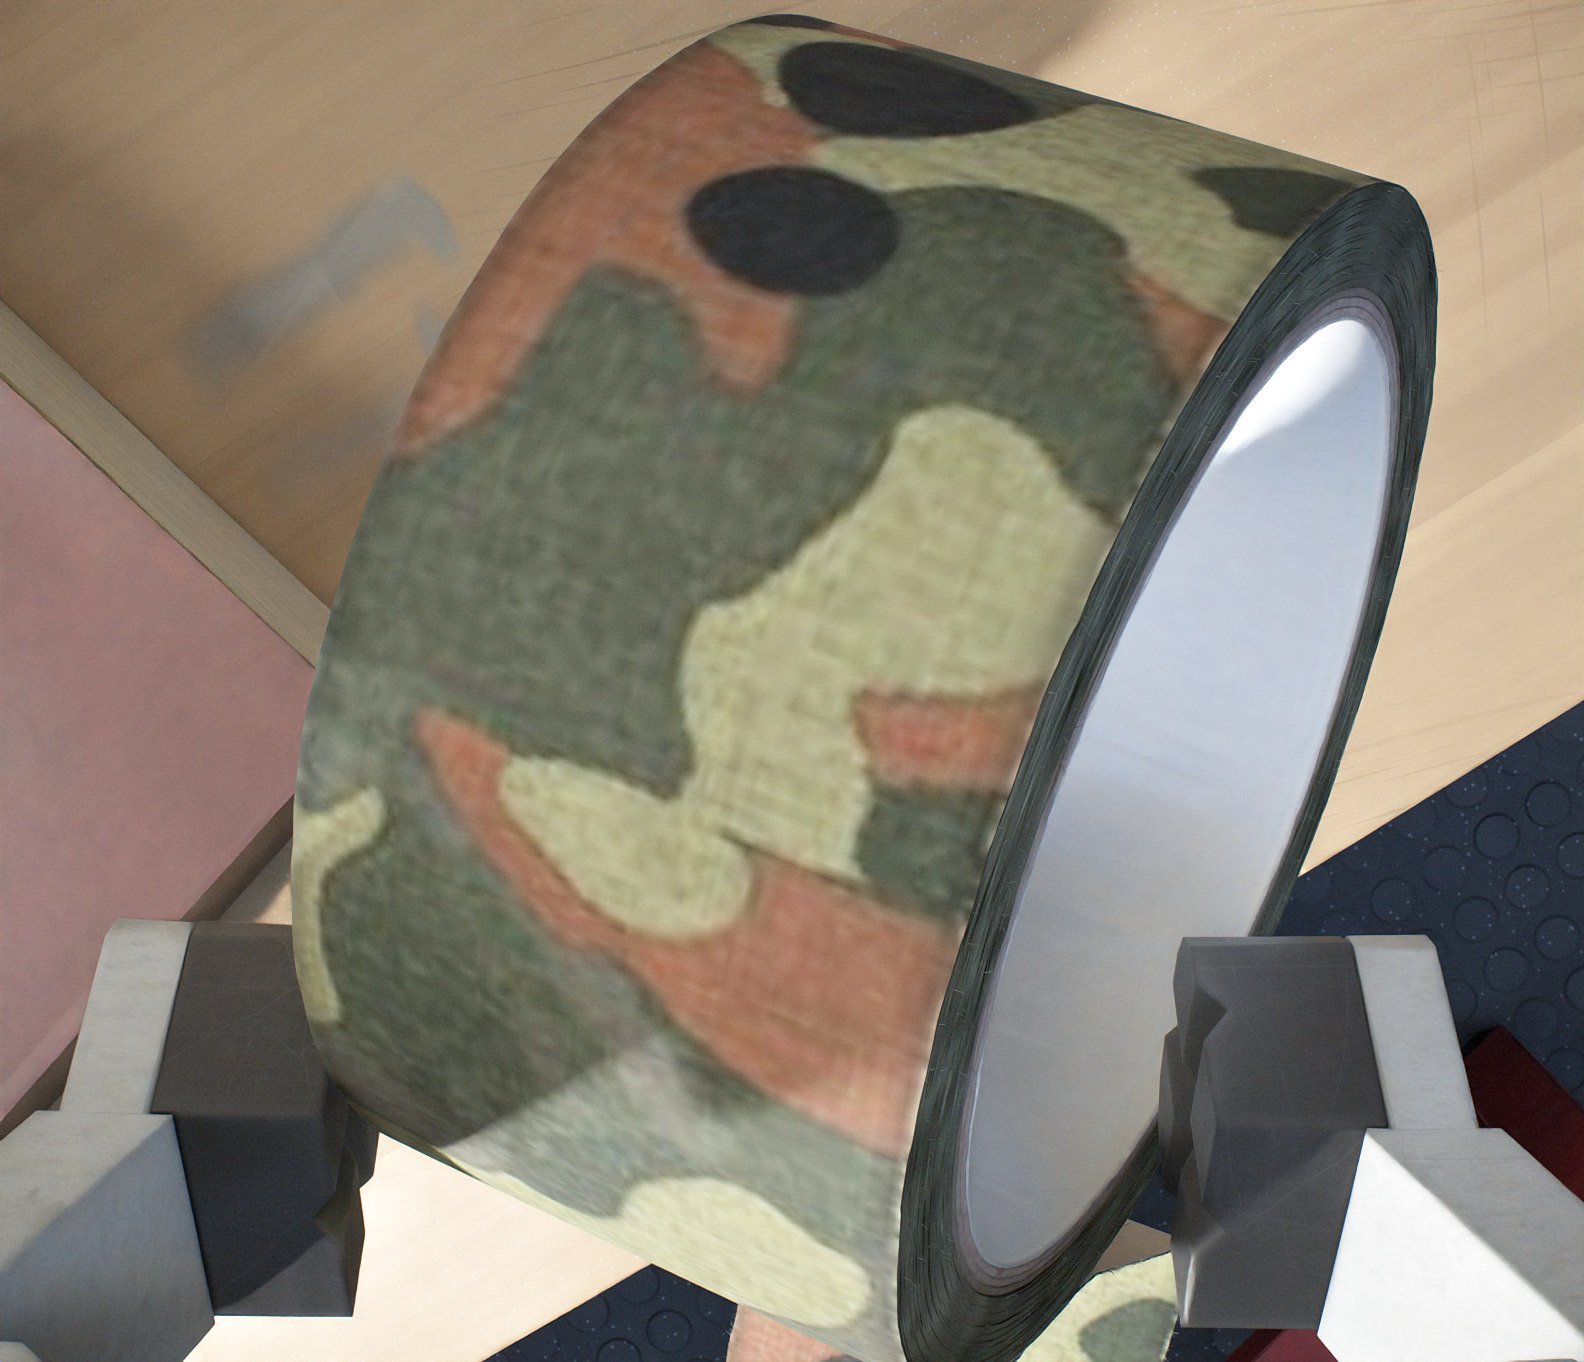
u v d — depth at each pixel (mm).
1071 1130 171
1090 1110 173
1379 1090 150
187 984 155
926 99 142
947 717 122
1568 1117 1193
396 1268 530
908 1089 125
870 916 124
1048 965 181
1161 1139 169
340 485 520
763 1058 129
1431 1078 151
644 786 128
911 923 123
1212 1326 159
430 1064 142
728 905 127
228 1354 534
